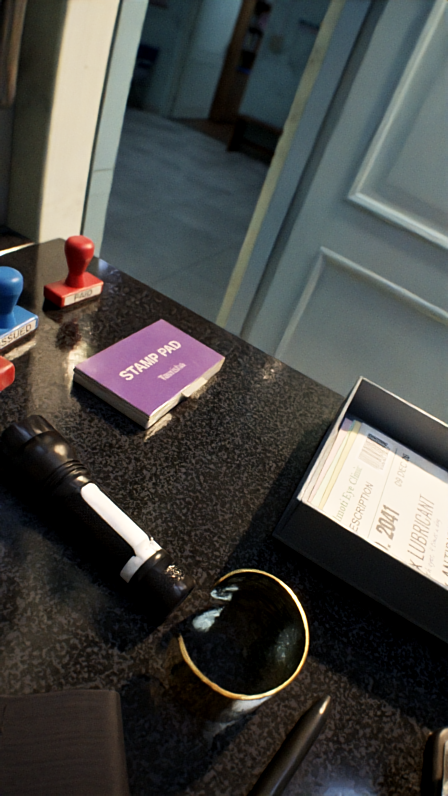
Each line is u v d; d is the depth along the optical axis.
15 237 0.471
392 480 0.349
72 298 0.404
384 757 0.213
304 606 0.265
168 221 3.170
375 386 0.384
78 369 0.332
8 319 0.335
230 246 3.188
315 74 1.190
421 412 0.377
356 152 1.176
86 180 0.497
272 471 0.339
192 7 5.116
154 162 4.155
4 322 0.334
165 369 0.364
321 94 1.167
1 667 0.192
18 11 0.327
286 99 5.188
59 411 0.315
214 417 0.362
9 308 0.329
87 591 0.232
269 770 0.189
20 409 0.305
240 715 0.200
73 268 0.395
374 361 1.432
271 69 5.088
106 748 0.167
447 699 0.247
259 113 5.392
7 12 0.345
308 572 0.284
